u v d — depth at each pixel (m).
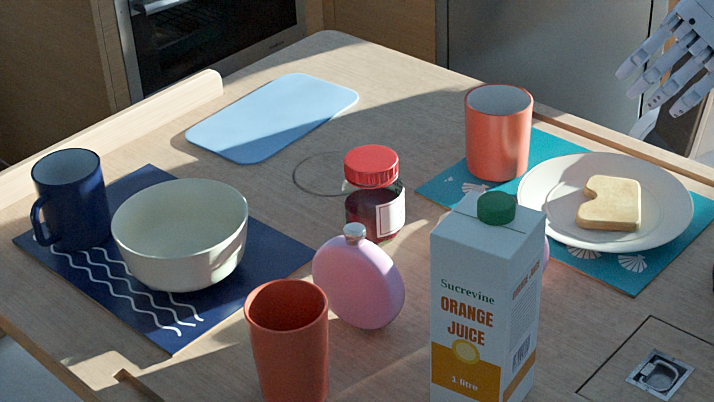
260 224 1.138
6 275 1.087
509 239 0.775
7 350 2.112
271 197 1.191
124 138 1.309
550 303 1.007
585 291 1.019
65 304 1.041
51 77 2.317
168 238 1.103
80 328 1.008
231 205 1.083
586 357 0.938
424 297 1.025
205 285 1.014
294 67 1.471
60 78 2.285
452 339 0.835
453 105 1.354
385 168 1.057
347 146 1.278
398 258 1.081
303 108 1.360
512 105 1.200
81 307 1.036
